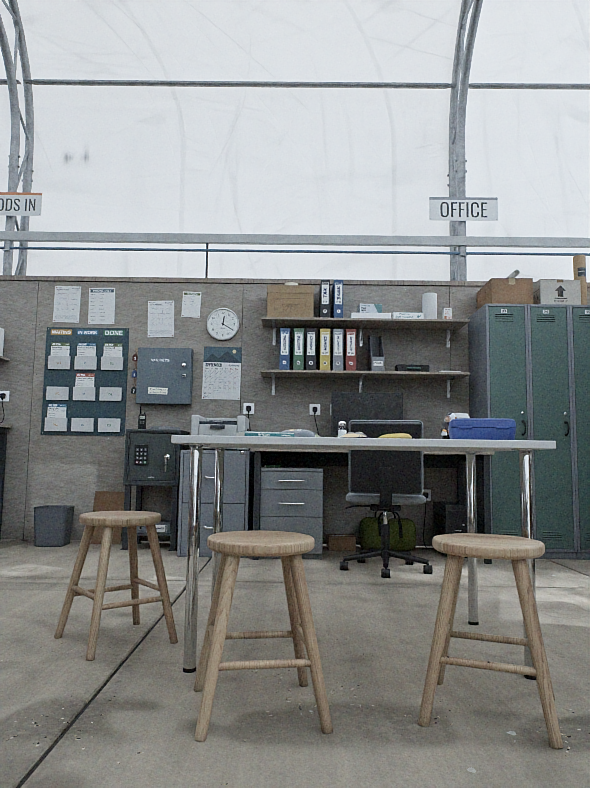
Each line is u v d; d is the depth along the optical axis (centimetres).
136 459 434.1
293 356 451.6
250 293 485.5
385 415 455.8
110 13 511.4
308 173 537.2
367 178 536.2
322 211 533.7
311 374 459.5
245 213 534.4
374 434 349.5
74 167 539.7
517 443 187.8
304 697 168.9
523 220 530.8
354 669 192.1
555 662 202.1
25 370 481.0
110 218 535.0
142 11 510.0
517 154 536.9
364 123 539.0
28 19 515.0
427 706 152.4
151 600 214.2
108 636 223.2
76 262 530.8
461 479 461.8
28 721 151.3
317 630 235.1
